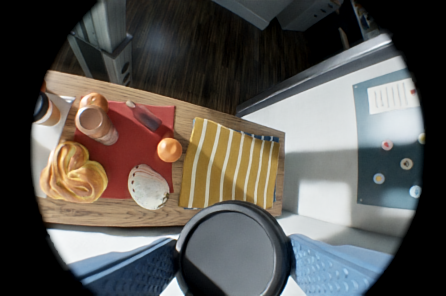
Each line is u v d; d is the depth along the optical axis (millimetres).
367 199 488
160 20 1229
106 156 347
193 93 1365
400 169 408
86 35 356
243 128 570
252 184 568
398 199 399
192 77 1368
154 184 379
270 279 62
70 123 306
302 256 64
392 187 422
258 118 1132
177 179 437
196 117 471
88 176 285
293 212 770
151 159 404
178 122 449
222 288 64
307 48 2538
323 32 2864
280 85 1010
